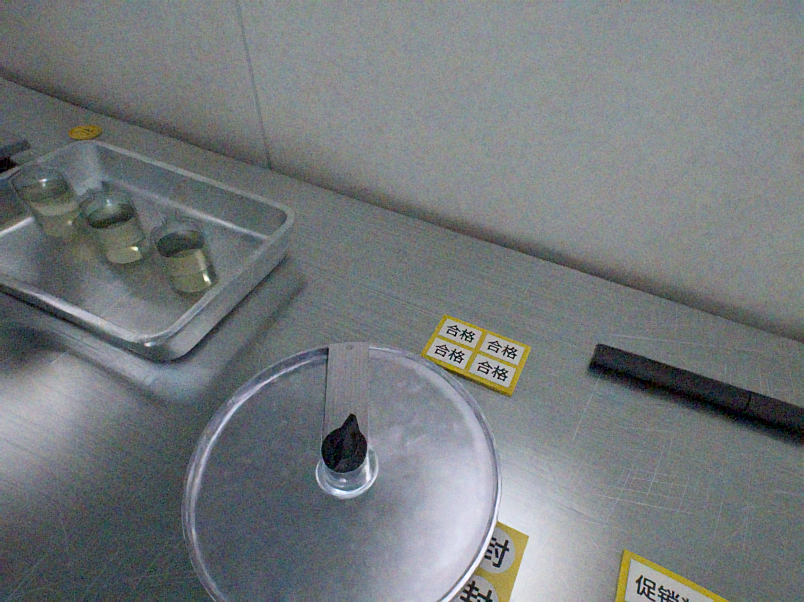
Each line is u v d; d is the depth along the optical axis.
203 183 0.452
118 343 0.368
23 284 0.359
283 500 0.296
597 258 0.468
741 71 0.331
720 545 0.294
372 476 0.302
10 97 0.613
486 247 0.466
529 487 0.313
